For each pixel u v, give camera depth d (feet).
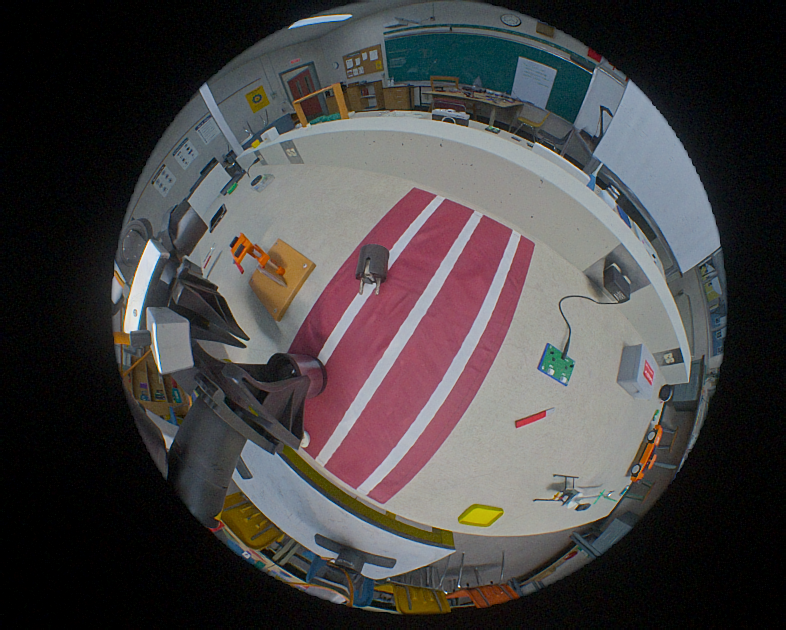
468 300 0.799
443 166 0.828
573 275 0.829
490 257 0.862
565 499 0.304
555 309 0.773
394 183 1.064
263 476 0.511
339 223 0.969
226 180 1.817
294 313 0.808
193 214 0.227
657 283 0.388
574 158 5.119
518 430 0.612
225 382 0.303
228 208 1.332
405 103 6.578
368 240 0.913
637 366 0.466
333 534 0.385
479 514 0.449
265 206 1.143
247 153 1.336
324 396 0.685
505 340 0.742
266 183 1.322
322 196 1.075
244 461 0.523
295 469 0.598
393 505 0.501
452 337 0.753
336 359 0.736
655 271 0.412
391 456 0.601
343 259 0.888
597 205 0.525
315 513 0.457
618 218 0.514
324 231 0.958
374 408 0.672
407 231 0.921
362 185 1.077
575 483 0.417
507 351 0.728
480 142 0.637
